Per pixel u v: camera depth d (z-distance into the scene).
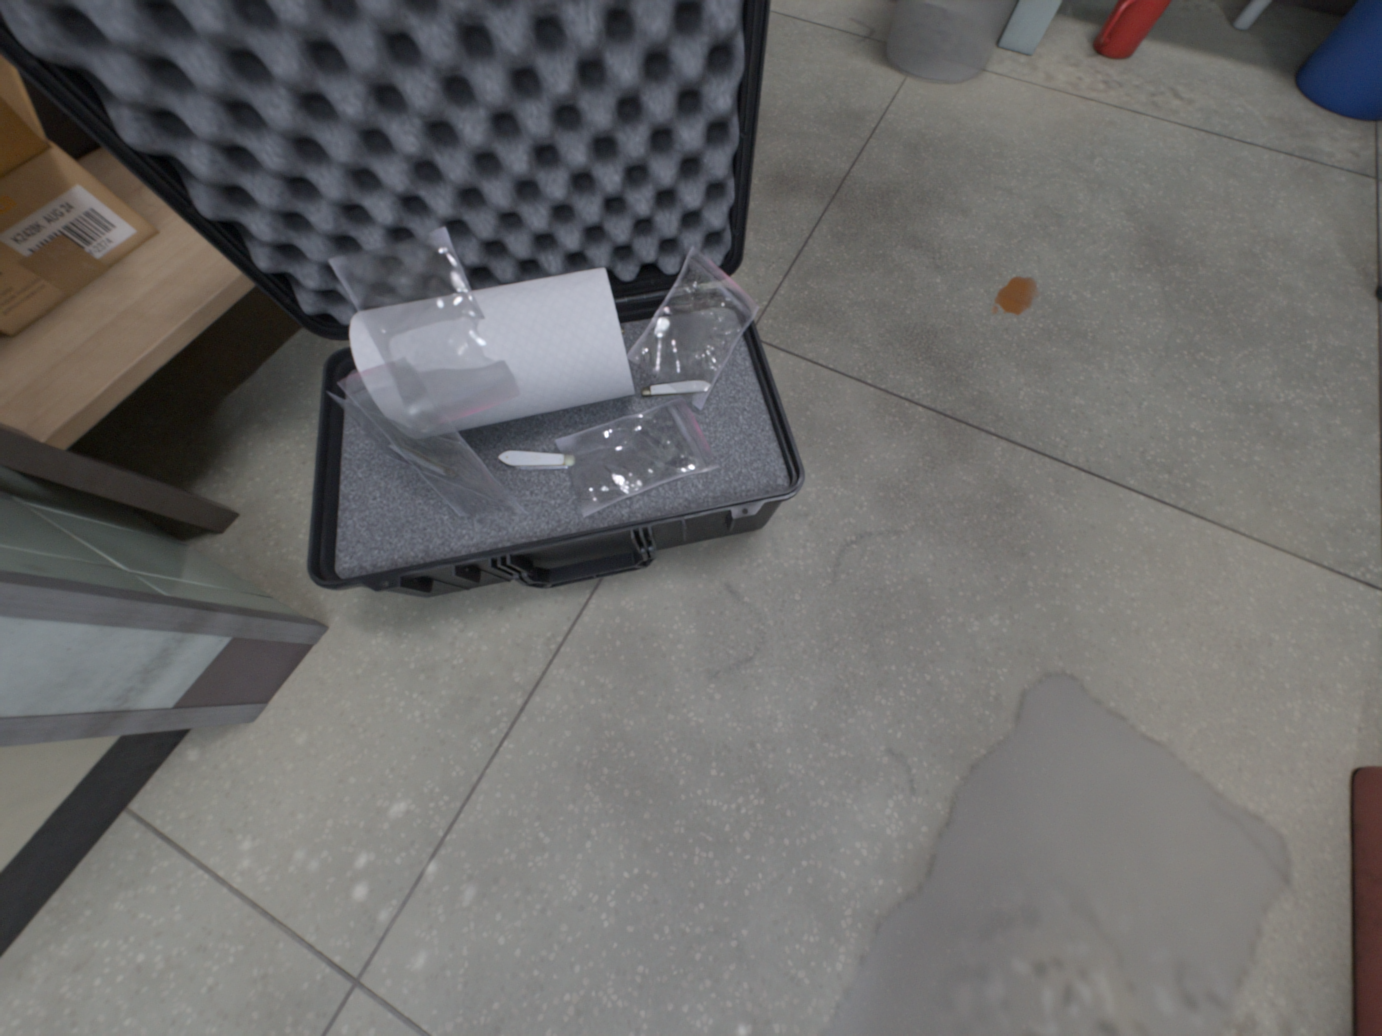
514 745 0.495
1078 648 0.535
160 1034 0.411
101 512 0.519
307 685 0.515
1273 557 0.576
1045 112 0.897
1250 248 0.768
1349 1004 0.423
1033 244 0.768
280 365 0.671
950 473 0.615
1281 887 0.454
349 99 0.323
